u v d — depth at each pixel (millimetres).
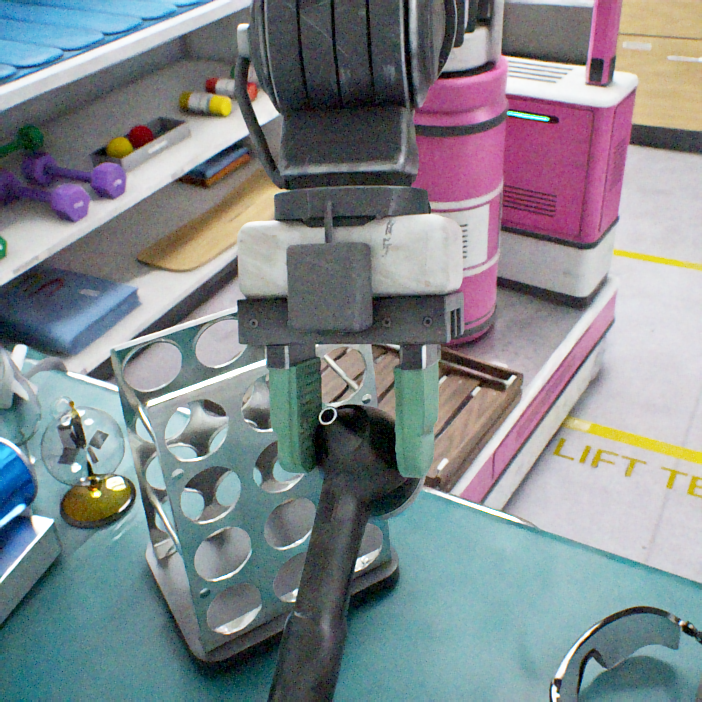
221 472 839
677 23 2916
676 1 2885
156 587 834
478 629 779
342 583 402
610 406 2004
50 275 2259
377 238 367
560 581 819
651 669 741
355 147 369
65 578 849
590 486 1794
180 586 806
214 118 2437
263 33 364
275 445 858
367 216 368
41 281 2233
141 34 1916
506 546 856
